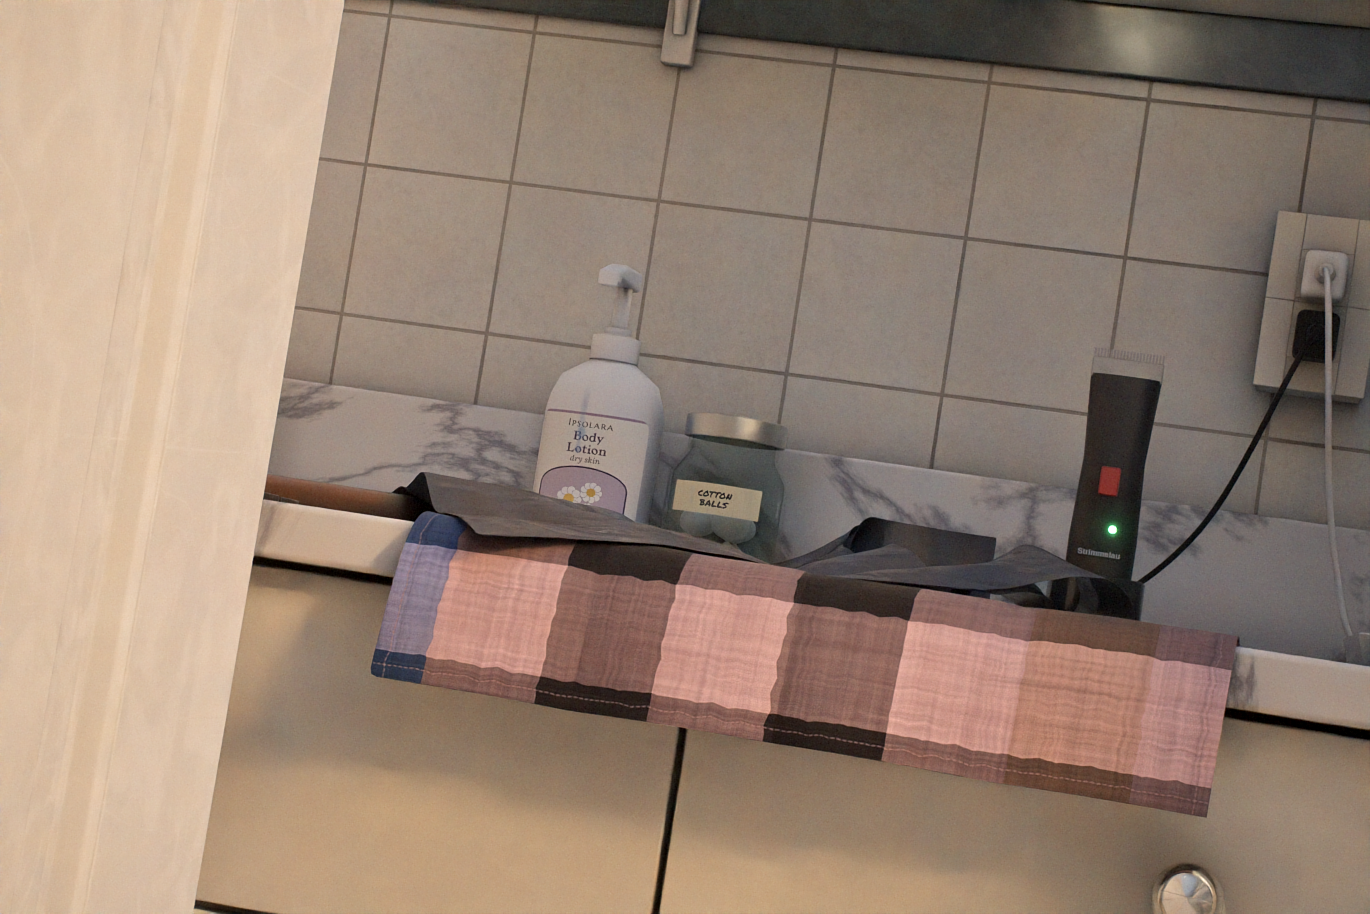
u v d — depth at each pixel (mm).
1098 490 1732
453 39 2004
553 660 1405
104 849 784
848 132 1939
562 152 1980
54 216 700
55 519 725
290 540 1467
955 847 1402
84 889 777
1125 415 1739
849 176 1936
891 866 1408
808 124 1945
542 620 1412
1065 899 1389
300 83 849
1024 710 1355
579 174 1976
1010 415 1898
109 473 770
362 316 1998
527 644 1409
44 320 703
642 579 1415
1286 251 1838
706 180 1956
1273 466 1860
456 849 1454
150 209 770
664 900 1430
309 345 2004
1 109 665
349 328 1999
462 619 1418
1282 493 1857
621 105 1974
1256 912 1370
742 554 1464
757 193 1948
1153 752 1338
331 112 2017
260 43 814
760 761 1426
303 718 1478
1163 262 1887
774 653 1384
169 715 817
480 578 1425
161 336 783
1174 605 1844
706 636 1393
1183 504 1869
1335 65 1869
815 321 1931
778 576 1411
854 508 1893
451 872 1453
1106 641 1366
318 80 864
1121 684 1352
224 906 1497
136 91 738
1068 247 1901
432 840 1457
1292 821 1371
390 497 1586
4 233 675
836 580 1410
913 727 1359
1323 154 1872
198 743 843
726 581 1409
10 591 706
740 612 1397
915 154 1928
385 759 1466
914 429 1910
